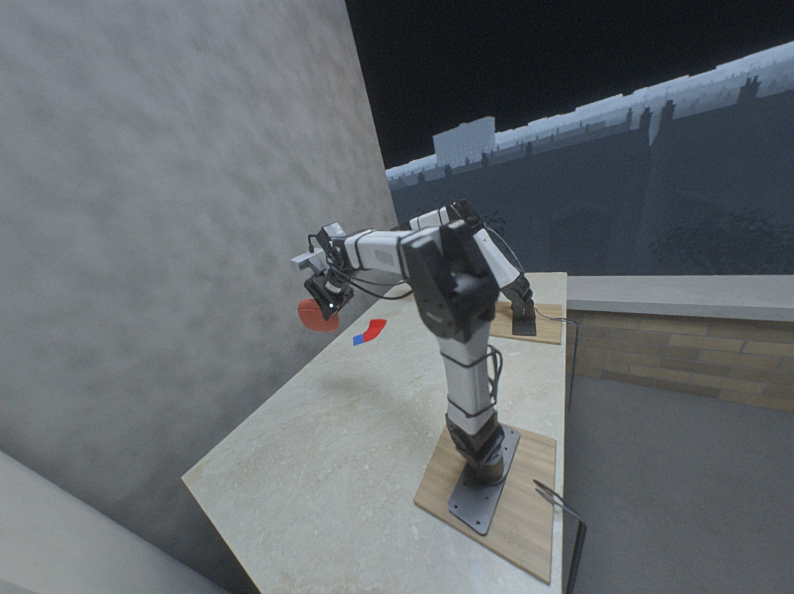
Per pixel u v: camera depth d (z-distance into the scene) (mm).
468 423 381
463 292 279
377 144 1393
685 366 1202
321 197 1088
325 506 492
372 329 1043
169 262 675
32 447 510
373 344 949
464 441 403
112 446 603
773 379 1060
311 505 500
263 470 596
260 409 787
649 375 1306
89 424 572
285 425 703
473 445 394
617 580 811
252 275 859
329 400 746
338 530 452
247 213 836
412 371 767
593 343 1371
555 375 626
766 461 971
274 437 675
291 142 958
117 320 600
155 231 649
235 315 820
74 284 545
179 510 719
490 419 417
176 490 711
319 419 691
